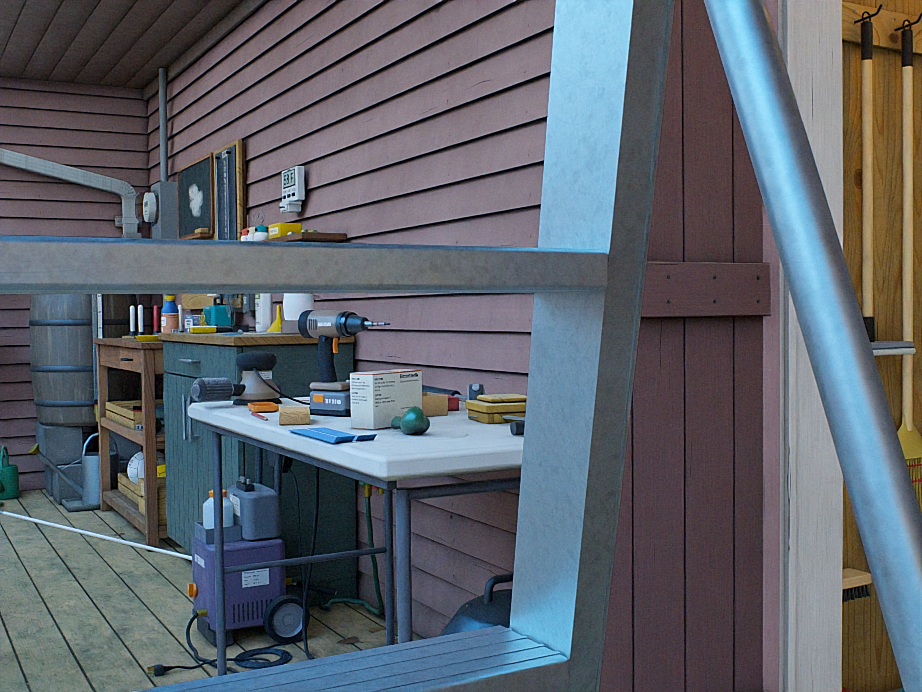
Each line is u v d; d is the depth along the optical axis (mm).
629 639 1690
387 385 2048
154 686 2720
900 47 2542
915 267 2619
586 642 655
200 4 4445
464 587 2876
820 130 1922
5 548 4352
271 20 4149
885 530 392
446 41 2908
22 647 3038
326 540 3461
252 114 4422
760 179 427
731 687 1793
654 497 1706
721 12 433
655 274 1673
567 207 598
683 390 1728
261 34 4294
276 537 3099
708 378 1752
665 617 1723
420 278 512
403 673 624
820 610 1953
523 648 667
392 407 2060
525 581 689
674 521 1726
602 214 570
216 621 2709
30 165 5721
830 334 405
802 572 1926
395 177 3206
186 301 5273
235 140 4603
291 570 3403
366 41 3350
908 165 2502
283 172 3941
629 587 1687
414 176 3088
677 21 1704
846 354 402
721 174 1754
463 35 2821
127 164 6062
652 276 1671
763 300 1780
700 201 1735
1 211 5737
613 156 556
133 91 6071
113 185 5942
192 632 3177
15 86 5753
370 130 3347
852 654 2539
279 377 3368
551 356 630
